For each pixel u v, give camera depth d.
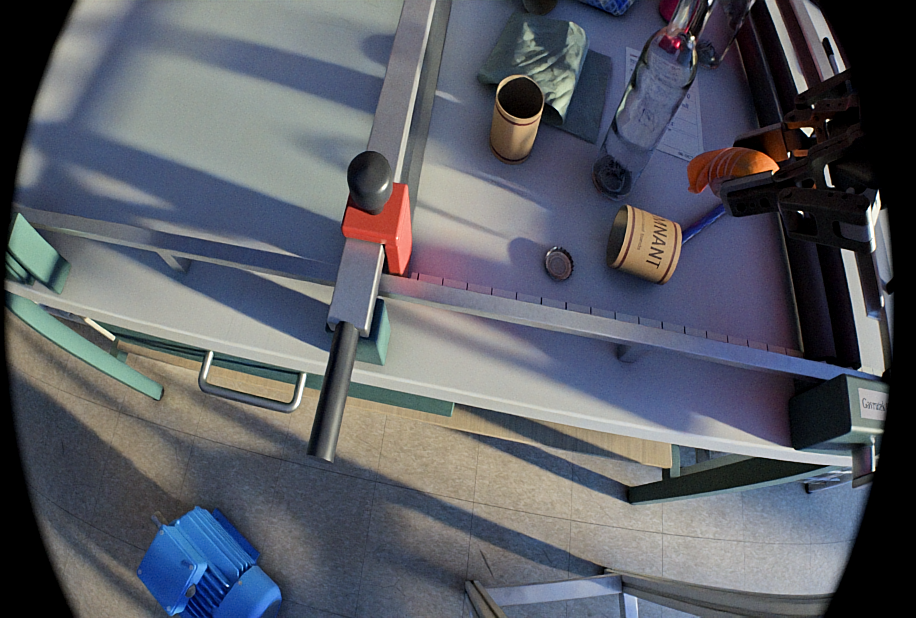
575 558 1.127
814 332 0.358
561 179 0.437
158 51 0.485
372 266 0.310
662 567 1.123
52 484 1.096
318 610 1.055
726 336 0.385
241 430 1.202
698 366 0.374
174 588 0.833
